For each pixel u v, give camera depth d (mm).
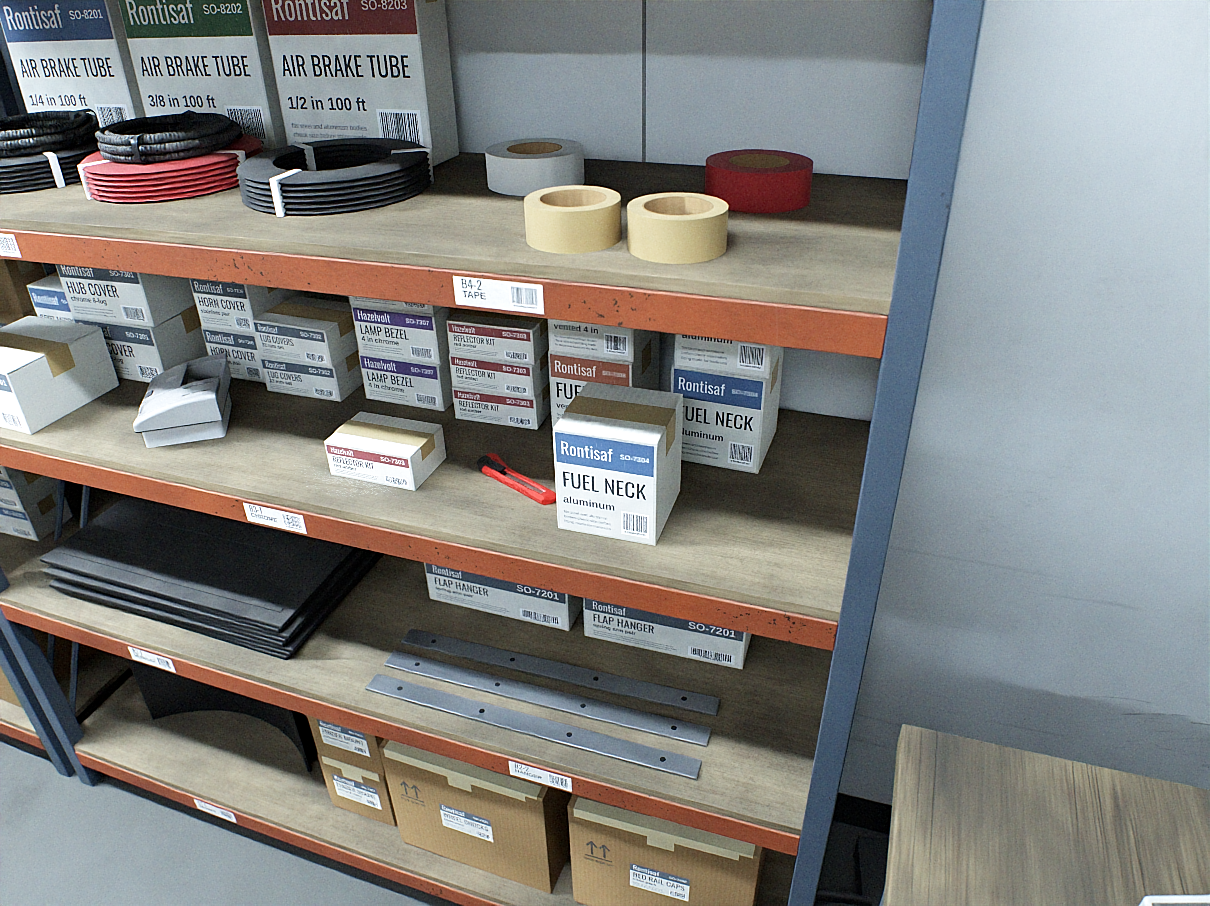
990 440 1387
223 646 1616
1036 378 1312
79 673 2197
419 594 1736
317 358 1495
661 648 1576
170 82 1437
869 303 839
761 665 1548
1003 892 857
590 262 941
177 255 1103
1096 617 1480
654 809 1345
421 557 1232
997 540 1472
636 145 1342
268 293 1562
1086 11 1058
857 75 1187
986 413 1367
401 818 1723
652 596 1121
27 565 1836
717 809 1300
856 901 1703
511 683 1517
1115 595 1447
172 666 1627
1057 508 1406
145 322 1546
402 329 1436
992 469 1411
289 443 1412
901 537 1533
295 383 1545
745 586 1083
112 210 1192
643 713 1452
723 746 1396
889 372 863
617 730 1430
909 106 1185
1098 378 1280
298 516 1278
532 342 1348
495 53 1342
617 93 1311
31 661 1852
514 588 1626
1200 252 1148
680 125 1304
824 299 853
